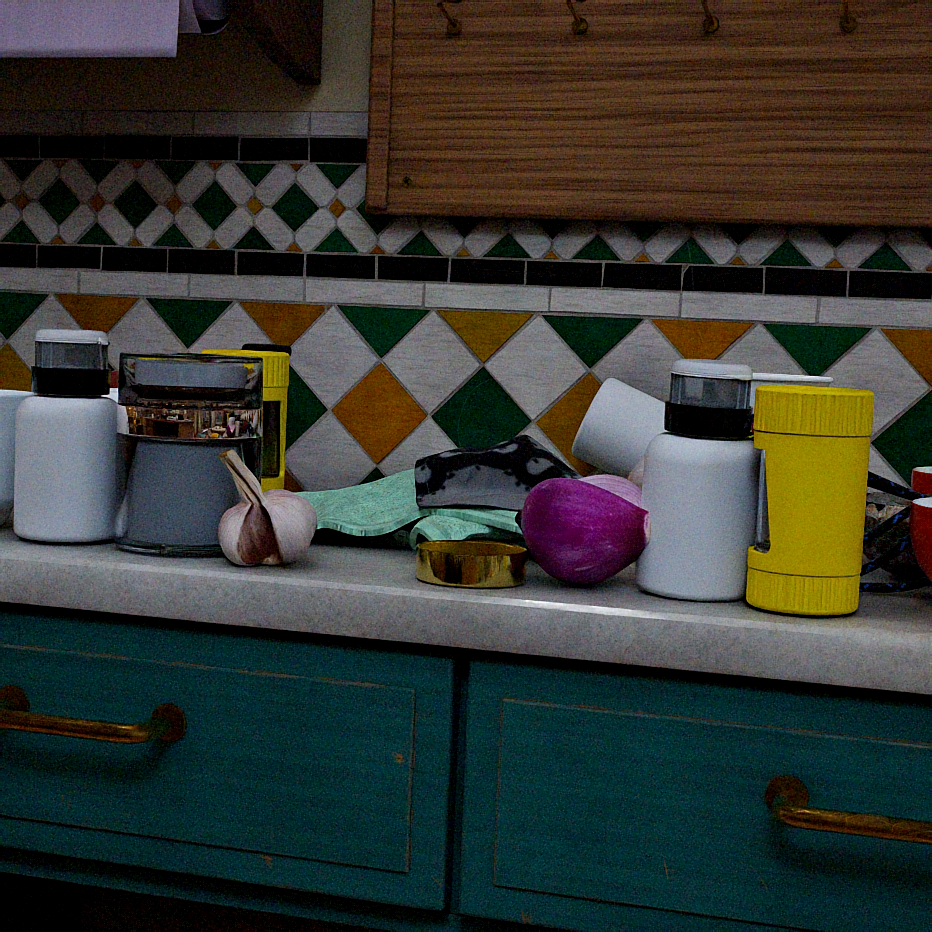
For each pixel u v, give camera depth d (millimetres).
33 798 990
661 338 1265
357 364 1338
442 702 914
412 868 926
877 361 1221
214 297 1369
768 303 1241
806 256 1231
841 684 841
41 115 1403
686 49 1224
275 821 945
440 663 913
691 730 873
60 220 1404
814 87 1200
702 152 1226
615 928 895
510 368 1302
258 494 947
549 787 897
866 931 854
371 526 1044
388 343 1329
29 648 984
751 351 1247
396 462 1334
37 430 999
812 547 855
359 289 1333
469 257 1306
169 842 969
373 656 924
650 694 880
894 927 850
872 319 1221
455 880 939
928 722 840
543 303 1290
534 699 899
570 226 1281
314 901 965
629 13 1234
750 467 893
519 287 1295
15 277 1421
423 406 1324
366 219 1327
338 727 930
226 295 1366
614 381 1232
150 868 974
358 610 911
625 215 1246
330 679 932
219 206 1362
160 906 1406
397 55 1288
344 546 1054
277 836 946
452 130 1280
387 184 1295
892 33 1182
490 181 1274
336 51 1324
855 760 850
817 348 1233
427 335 1319
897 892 848
